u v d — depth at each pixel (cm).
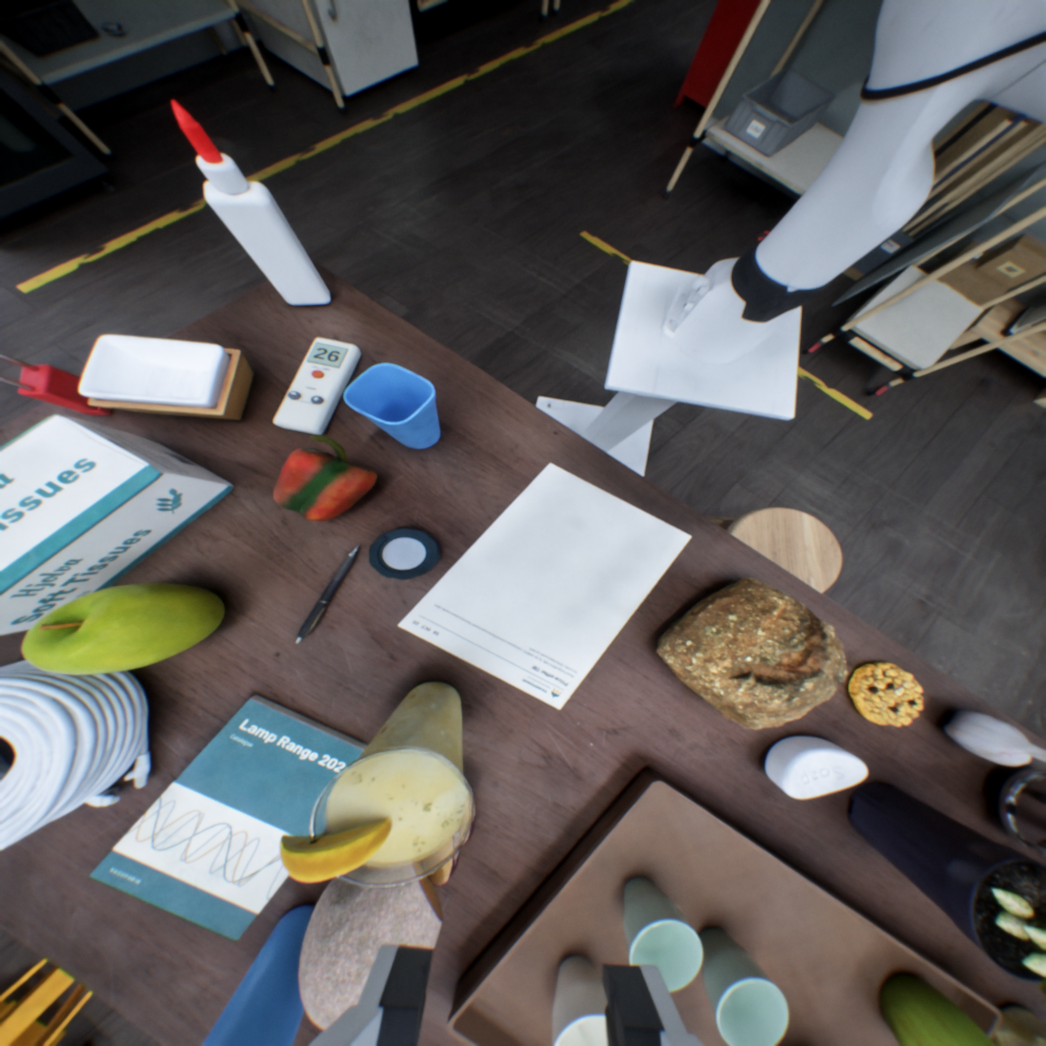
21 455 23.1
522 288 124.0
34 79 96.3
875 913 29.5
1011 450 132.6
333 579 29.3
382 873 22.4
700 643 27.1
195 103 124.9
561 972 25.6
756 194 144.9
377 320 35.5
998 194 109.3
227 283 112.7
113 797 24.8
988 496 127.4
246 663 28.3
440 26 144.9
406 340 35.4
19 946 77.0
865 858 30.3
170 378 30.0
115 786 25.8
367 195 124.9
